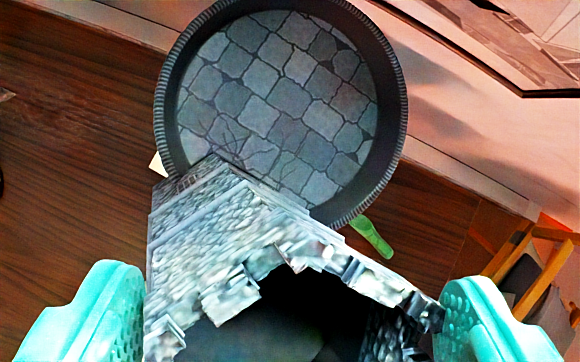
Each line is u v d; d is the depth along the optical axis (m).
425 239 0.641
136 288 0.104
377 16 0.572
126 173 0.518
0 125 0.461
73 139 0.493
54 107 0.480
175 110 0.223
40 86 0.470
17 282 0.493
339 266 0.104
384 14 0.555
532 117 0.678
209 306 0.087
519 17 0.377
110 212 0.518
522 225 1.276
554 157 0.840
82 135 0.495
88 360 0.069
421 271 0.648
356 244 0.612
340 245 0.111
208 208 0.148
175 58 0.203
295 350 0.154
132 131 0.512
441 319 0.108
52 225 0.499
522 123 0.737
